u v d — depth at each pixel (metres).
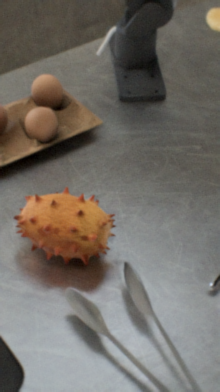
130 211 1.019
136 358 0.826
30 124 1.066
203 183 1.063
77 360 0.848
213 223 1.009
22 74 1.232
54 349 0.858
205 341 0.873
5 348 0.843
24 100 1.152
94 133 1.131
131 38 1.198
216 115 1.174
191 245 0.979
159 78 1.219
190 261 0.960
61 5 2.555
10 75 1.229
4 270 0.938
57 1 2.535
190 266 0.954
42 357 0.849
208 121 1.162
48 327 0.879
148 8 1.152
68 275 0.936
